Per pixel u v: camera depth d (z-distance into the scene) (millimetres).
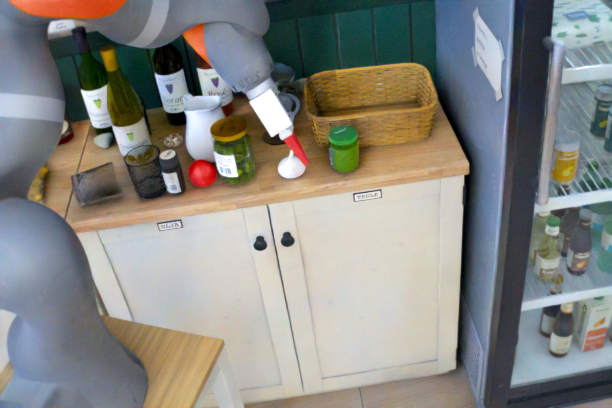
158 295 1715
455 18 1590
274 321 1806
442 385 2100
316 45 1822
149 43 1169
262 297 1748
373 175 1535
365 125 1569
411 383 2120
